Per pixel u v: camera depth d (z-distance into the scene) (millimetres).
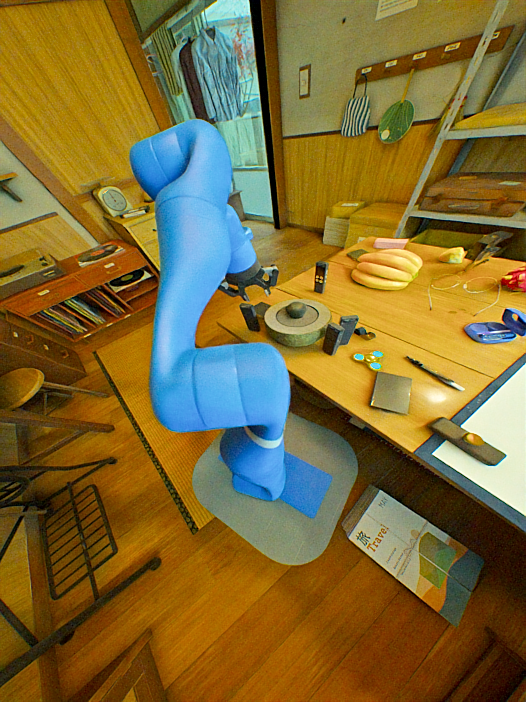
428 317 515
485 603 621
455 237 1514
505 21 903
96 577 806
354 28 1180
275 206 2364
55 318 1542
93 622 731
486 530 713
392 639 609
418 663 578
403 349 469
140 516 909
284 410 162
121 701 531
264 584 720
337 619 648
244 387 144
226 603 707
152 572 788
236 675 615
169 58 1831
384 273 568
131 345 1649
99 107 1196
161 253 190
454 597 560
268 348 165
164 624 701
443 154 1302
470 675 541
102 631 715
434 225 1598
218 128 2263
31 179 1253
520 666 512
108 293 1883
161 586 760
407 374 430
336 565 720
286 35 1381
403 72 1169
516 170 1165
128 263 1476
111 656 677
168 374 151
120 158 1382
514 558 665
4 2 875
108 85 1163
